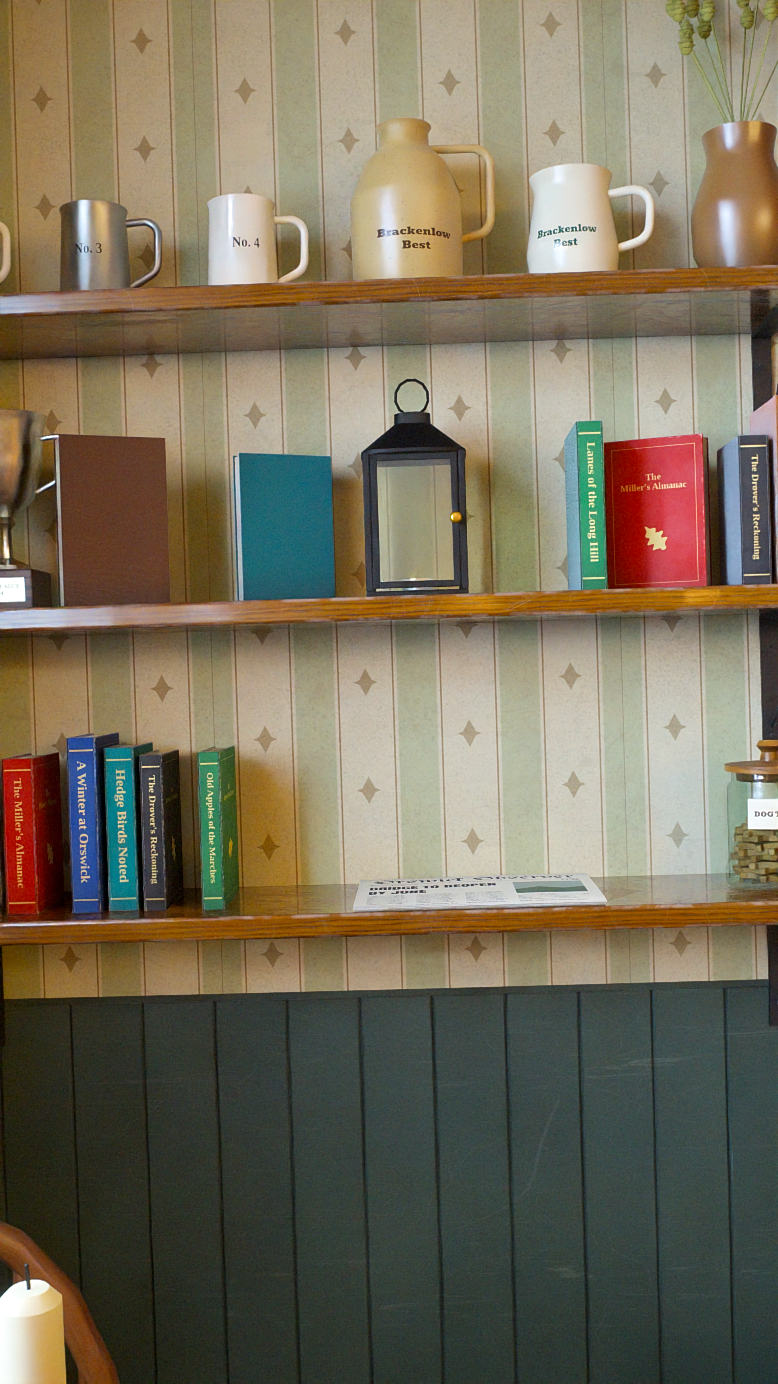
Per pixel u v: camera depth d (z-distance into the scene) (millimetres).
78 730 1797
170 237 1785
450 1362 1801
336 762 1791
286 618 1569
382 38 1775
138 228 1785
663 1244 1793
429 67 1775
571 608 1563
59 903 1701
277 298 1564
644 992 1788
